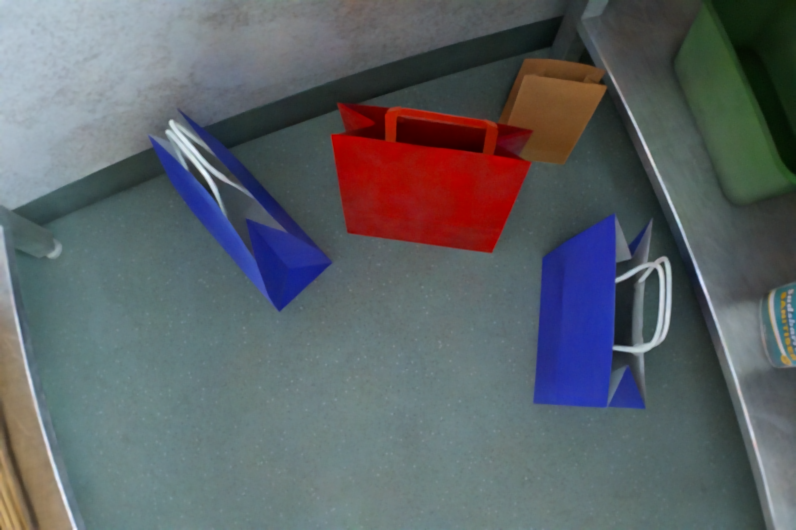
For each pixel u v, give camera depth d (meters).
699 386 0.936
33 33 0.549
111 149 0.854
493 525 0.894
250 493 0.900
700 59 0.734
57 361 0.933
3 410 0.721
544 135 0.915
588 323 0.757
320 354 0.943
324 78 0.907
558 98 0.809
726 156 0.745
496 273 0.969
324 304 0.958
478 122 0.636
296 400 0.929
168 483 0.899
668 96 0.817
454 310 0.958
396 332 0.951
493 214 0.831
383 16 0.799
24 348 0.743
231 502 0.896
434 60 0.965
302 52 0.816
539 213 0.989
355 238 0.978
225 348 0.943
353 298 0.960
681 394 0.934
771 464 0.718
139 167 0.939
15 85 0.612
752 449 0.732
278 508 0.896
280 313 0.954
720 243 0.776
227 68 0.783
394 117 0.644
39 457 0.711
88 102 0.718
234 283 0.962
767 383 0.740
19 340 0.741
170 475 0.902
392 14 0.802
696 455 0.914
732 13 0.736
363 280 0.965
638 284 0.718
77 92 0.687
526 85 0.789
